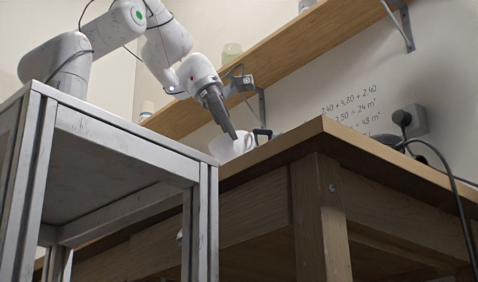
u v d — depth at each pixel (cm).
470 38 143.7
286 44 178.1
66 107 77.6
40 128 73.9
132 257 122.9
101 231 110.0
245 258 114.1
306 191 91.0
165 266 112.8
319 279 83.8
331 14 166.0
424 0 158.4
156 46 135.9
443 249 109.4
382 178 101.4
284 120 187.4
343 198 94.4
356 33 173.5
